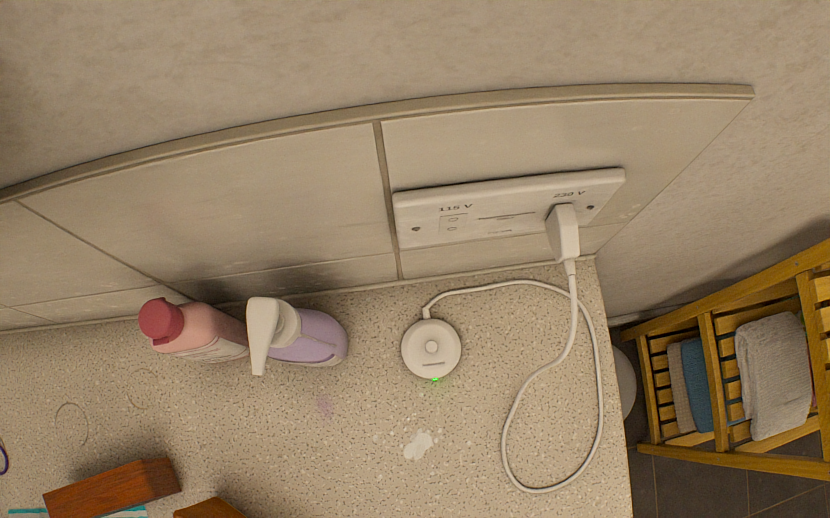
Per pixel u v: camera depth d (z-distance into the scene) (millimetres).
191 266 384
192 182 251
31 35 132
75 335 513
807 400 771
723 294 806
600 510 451
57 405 492
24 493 464
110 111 190
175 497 466
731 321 865
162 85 183
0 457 475
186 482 471
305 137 227
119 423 487
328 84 204
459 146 255
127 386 497
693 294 1075
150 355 506
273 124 222
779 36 180
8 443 480
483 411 482
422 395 488
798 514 1152
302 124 221
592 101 225
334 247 388
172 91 188
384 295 514
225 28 160
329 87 207
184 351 399
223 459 477
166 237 318
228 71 184
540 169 294
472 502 460
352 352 501
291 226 333
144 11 141
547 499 458
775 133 283
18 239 272
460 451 473
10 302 404
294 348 399
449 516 457
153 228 299
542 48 195
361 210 323
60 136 196
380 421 483
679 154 289
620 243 523
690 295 1082
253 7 153
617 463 463
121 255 336
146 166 225
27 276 343
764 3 159
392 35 180
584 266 515
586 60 205
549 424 477
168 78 180
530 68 209
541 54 199
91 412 490
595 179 295
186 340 383
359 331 506
